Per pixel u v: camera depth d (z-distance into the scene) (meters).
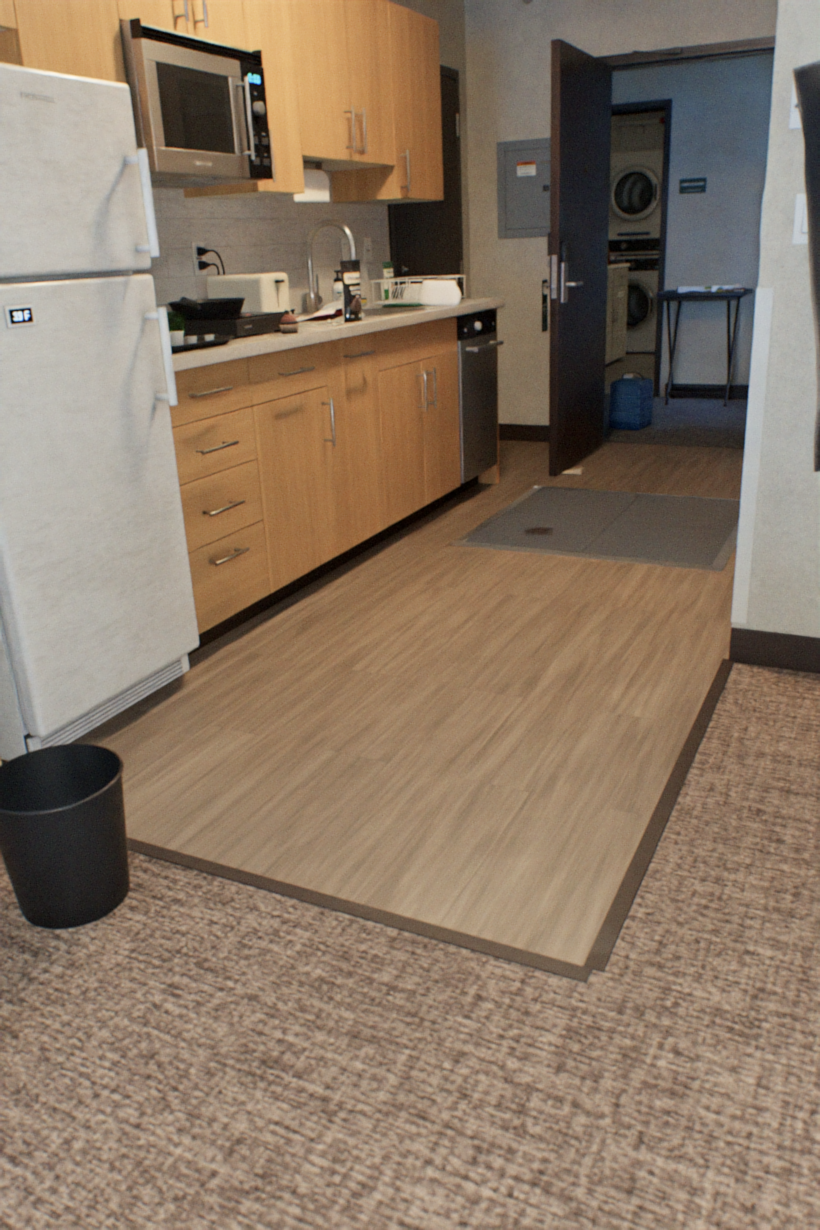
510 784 2.213
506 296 5.772
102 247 2.259
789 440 2.529
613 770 2.251
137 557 2.497
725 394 6.924
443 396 4.258
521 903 1.812
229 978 1.656
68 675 2.328
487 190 5.610
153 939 1.760
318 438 3.371
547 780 2.223
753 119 6.570
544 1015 1.545
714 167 6.776
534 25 5.199
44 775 1.910
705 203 6.879
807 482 2.544
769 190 2.355
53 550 2.238
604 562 3.701
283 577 3.277
